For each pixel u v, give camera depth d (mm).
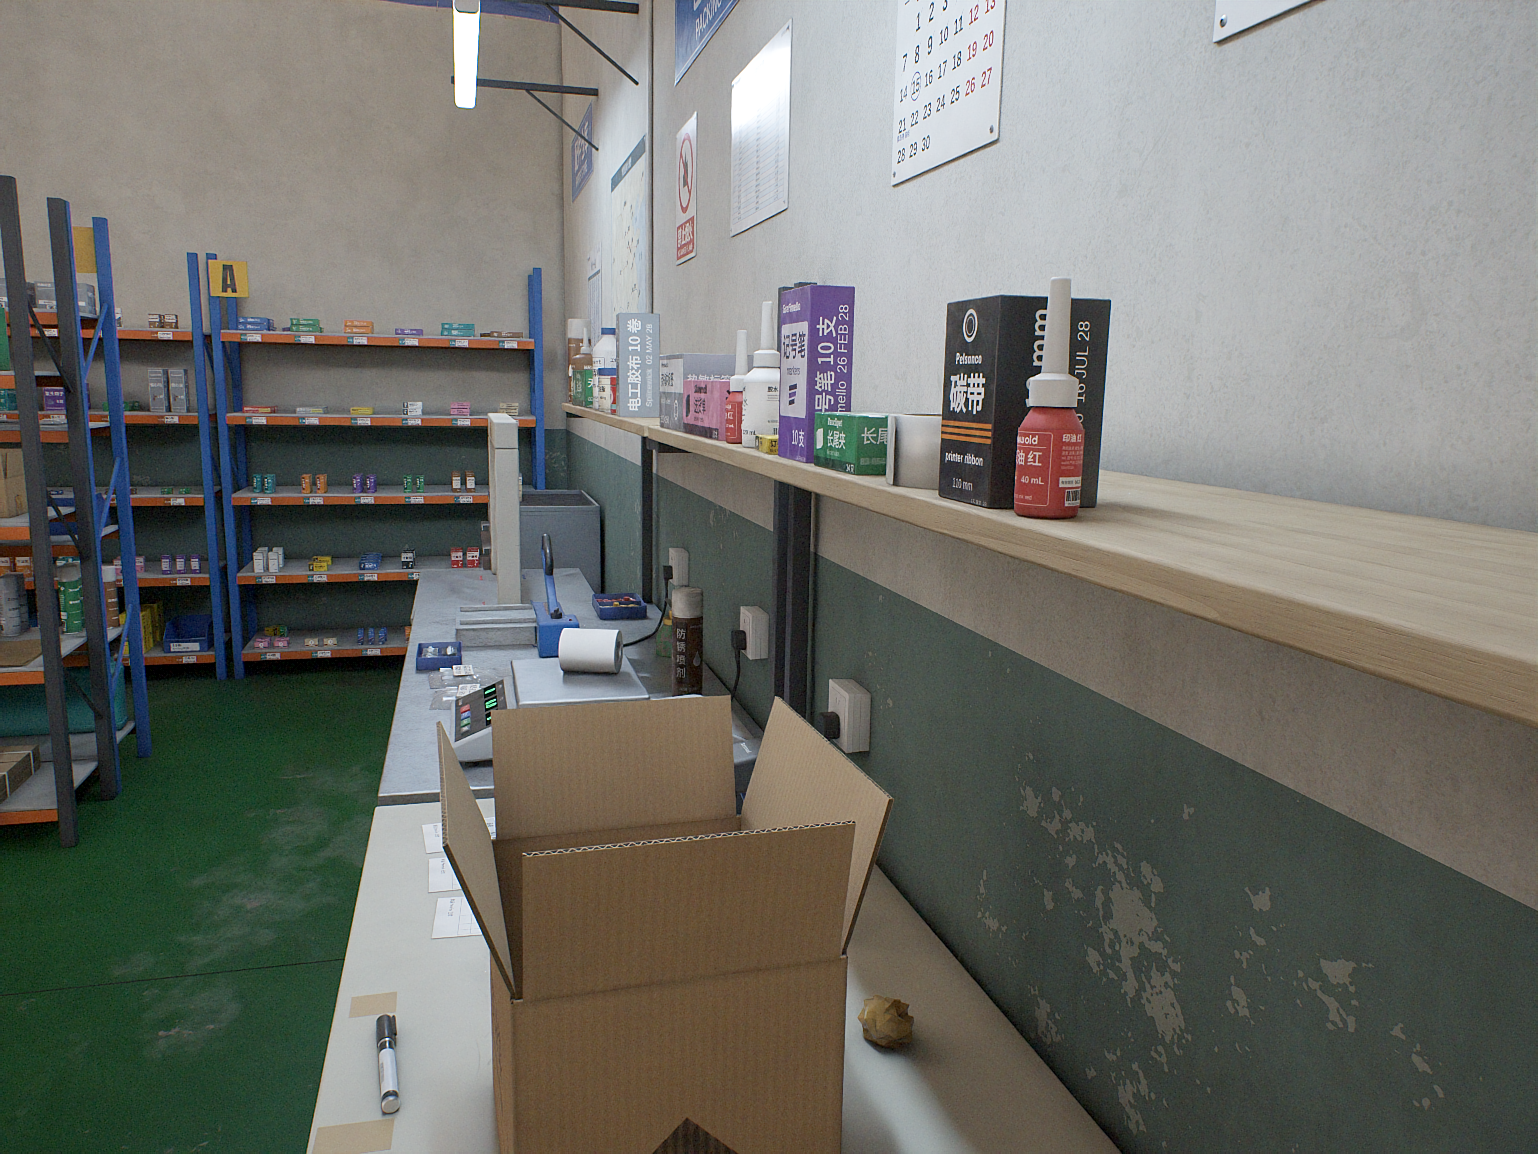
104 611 3852
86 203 5342
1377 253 687
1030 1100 1038
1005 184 1150
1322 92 727
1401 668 342
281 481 5781
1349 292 710
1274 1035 796
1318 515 635
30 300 3913
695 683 2297
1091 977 1032
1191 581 440
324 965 2835
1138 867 953
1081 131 1008
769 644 2103
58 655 3409
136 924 3026
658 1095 785
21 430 3268
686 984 777
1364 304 698
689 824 1055
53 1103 2282
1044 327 624
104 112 5295
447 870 1495
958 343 665
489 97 5708
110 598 4167
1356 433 708
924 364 1364
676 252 2871
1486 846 625
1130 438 947
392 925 1345
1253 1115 820
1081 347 632
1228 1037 845
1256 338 794
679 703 1059
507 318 5921
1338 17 712
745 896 762
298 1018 2599
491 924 760
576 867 715
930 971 1263
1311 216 740
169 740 4540
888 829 1526
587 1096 770
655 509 3319
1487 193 613
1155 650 921
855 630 1634
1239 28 797
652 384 2098
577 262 5285
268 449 5738
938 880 1366
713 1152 806
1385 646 348
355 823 3736
